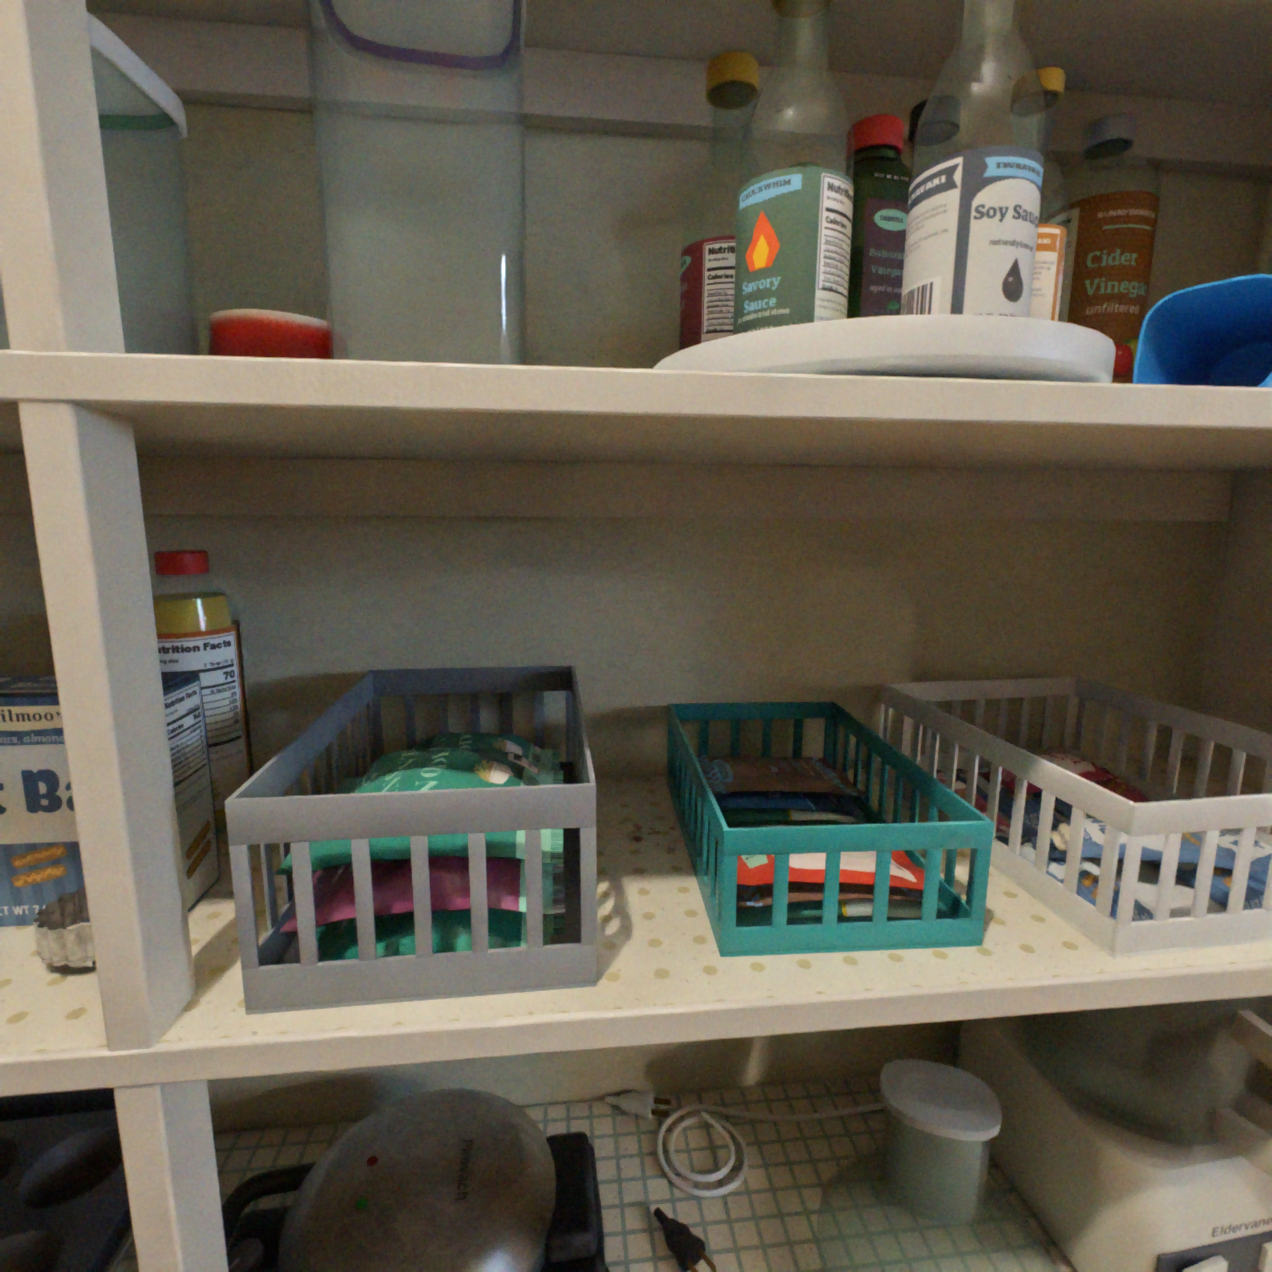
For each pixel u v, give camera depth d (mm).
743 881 396
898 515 593
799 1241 547
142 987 302
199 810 421
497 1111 558
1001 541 629
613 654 606
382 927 362
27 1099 590
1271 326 395
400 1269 441
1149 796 567
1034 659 653
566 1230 486
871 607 626
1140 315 496
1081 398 303
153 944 308
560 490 558
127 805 291
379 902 343
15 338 254
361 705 526
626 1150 624
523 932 366
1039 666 655
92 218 273
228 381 264
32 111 243
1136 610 656
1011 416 301
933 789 429
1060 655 655
